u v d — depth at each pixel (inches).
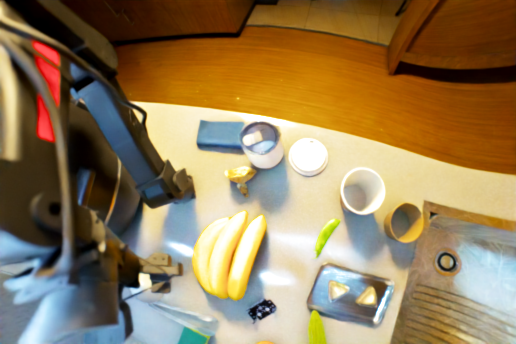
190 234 20.31
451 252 21.04
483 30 40.91
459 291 20.16
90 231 7.17
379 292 16.17
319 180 19.35
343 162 19.29
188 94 67.84
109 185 15.90
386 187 18.14
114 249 8.74
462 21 39.86
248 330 17.54
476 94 51.93
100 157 14.97
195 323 18.40
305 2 69.94
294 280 17.94
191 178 21.12
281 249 18.69
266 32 68.77
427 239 21.99
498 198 15.96
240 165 20.85
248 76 65.40
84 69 8.39
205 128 21.57
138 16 63.55
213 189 20.82
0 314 18.33
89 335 8.33
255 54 67.03
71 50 9.36
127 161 14.32
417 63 50.05
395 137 53.94
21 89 6.51
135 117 14.02
